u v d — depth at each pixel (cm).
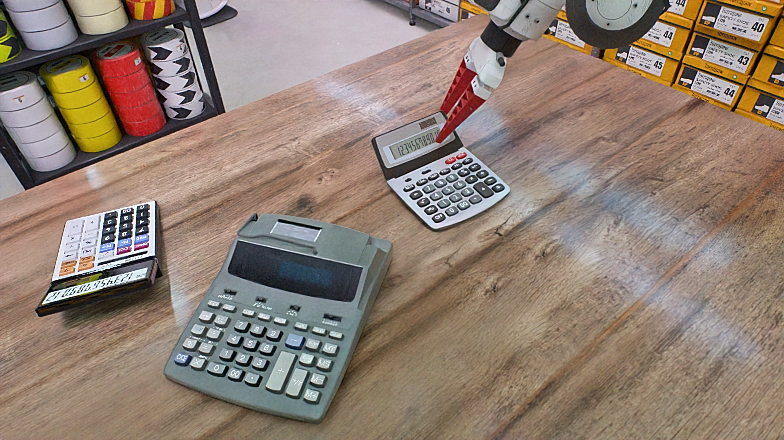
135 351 59.5
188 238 72.7
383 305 63.3
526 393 54.5
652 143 86.0
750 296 62.8
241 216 75.7
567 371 56.2
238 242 63.5
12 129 134.0
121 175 83.5
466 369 56.7
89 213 77.0
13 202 79.4
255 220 66.7
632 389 54.5
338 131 91.0
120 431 52.7
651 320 60.7
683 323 60.3
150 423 53.2
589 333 59.7
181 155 87.1
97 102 142.6
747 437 50.6
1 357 59.4
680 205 74.9
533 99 97.1
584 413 52.8
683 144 85.6
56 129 140.2
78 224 72.5
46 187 81.8
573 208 75.0
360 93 100.3
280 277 61.1
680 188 77.6
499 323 61.0
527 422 52.3
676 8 188.7
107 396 55.5
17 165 135.5
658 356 57.3
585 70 104.6
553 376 55.9
